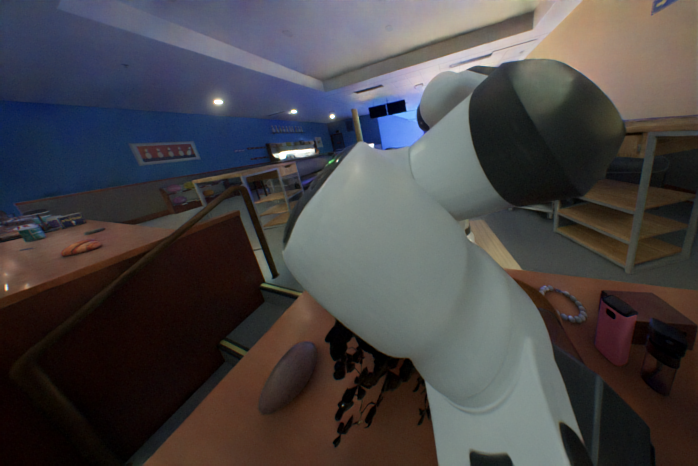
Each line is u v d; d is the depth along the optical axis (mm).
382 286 59
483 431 72
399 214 68
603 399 86
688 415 187
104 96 3488
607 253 1109
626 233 1029
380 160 82
